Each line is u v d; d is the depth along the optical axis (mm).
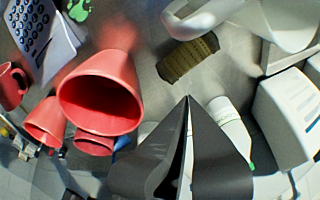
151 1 124
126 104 181
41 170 575
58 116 193
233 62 196
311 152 65
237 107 297
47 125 157
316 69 123
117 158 422
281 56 174
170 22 58
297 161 94
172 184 63
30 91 195
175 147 61
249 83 236
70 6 106
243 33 153
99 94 191
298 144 100
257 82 235
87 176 423
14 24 72
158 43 169
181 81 222
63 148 406
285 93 163
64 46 121
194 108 72
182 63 154
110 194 336
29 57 125
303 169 111
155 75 209
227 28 150
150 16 139
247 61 193
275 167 185
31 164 610
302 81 143
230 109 224
